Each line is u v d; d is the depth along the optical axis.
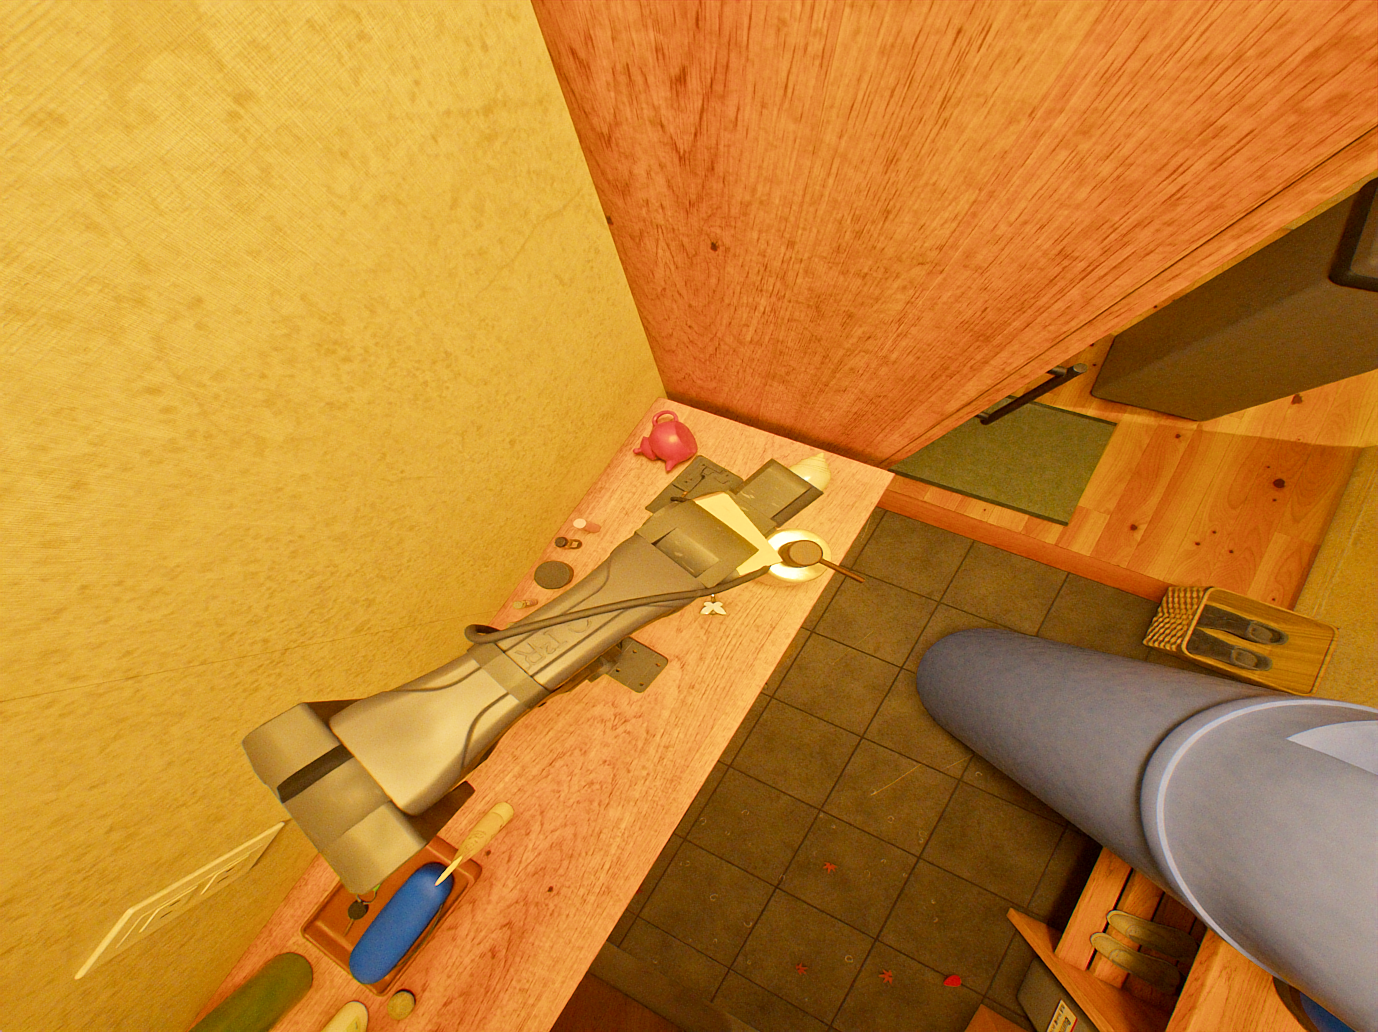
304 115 0.172
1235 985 0.754
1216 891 0.507
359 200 0.204
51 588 0.188
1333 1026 0.683
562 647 0.212
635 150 0.278
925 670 1.260
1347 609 1.149
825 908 1.187
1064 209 0.216
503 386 0.362
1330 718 0.535
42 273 0.141
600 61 0.232
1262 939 0.471
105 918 0.321
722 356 0.506
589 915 0.521
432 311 0.268
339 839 0.154
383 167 0.204
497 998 0.510
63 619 0.198
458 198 0.242
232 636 0.278
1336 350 1.004
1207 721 0.591
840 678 1.322
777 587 0.592
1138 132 0.178
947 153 0.212
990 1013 1.085
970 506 1.407
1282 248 1.020
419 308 0.260
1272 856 0.459
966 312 0.304
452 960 0.524
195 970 0.473
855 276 0.310
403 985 0.523
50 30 0.120
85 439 0.171
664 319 0.474
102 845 0.283
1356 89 0.146
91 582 0.199
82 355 0.159
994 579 1.347
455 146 0.226
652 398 0.668
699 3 0.192
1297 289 0.926
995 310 0.292
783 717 1.312
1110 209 0.208
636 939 1.213
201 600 0.247
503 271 0.296
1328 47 0.140
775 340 0.430
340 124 0.183
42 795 0.234
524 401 0.398
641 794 0.547
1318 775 0.471
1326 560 1.247
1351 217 0.890
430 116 0.209
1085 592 1.312
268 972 0.515
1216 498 1.339
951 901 1.163
